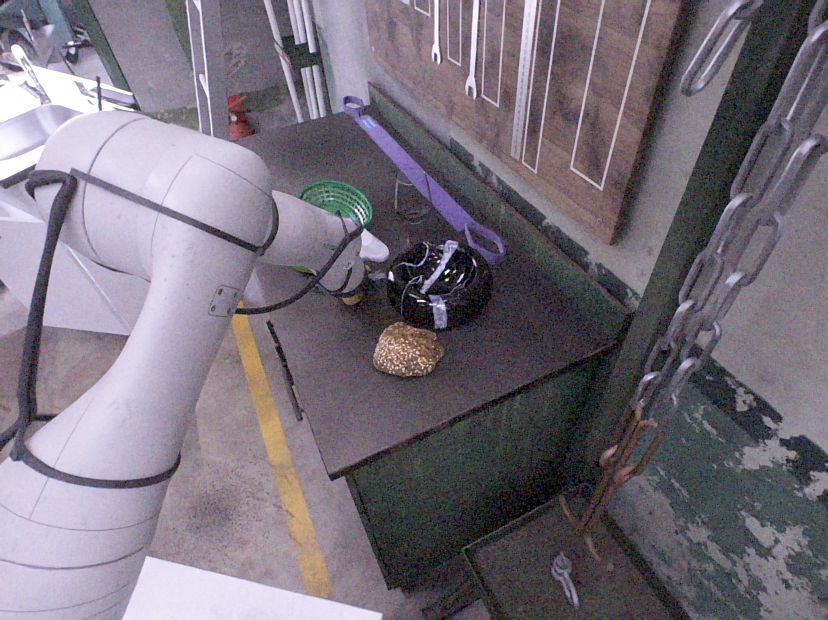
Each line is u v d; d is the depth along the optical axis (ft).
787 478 2.054
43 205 0.817
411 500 3.024
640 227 2.313
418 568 4.021
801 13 1.240
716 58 1.040
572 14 2.112
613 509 3.540
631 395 2.552
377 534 3.145
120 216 0.791
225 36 6.939
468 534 4.010
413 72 3.804
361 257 2.447
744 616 2.626
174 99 7.174
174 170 0.788
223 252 0.854
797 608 2.260
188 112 7.368
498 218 3.387
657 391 2.624
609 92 2.077
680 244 1.848
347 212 3.698
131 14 6.330
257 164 0.893
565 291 2.940
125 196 0.776
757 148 1.133
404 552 3.606
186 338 0.849
